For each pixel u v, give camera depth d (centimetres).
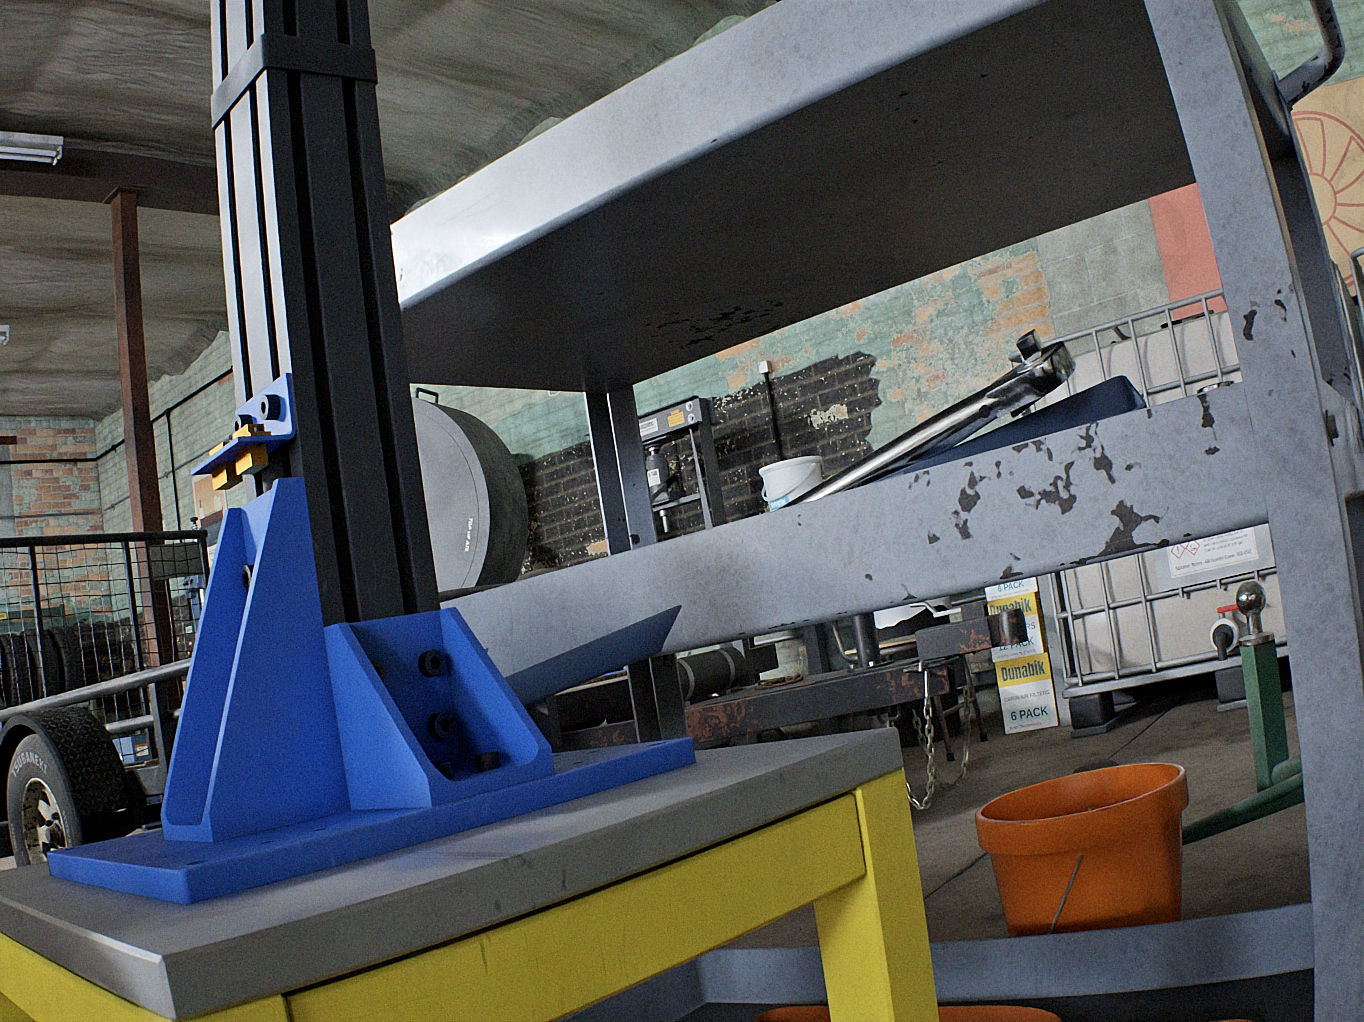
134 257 573.0
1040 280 488.6
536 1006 34.7
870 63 68.3
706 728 296.0
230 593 51.4
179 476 925.0
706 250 96.8
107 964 30.7
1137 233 460.6
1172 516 58.6
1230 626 338.8
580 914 36.5
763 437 579.6
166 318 843.8
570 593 84.7
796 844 43.8
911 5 66.3
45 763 345.3
